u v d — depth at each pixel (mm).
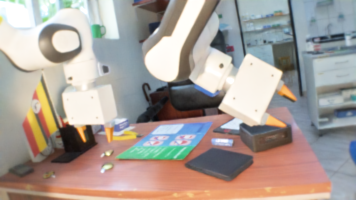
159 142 810
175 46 367
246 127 639
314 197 413
